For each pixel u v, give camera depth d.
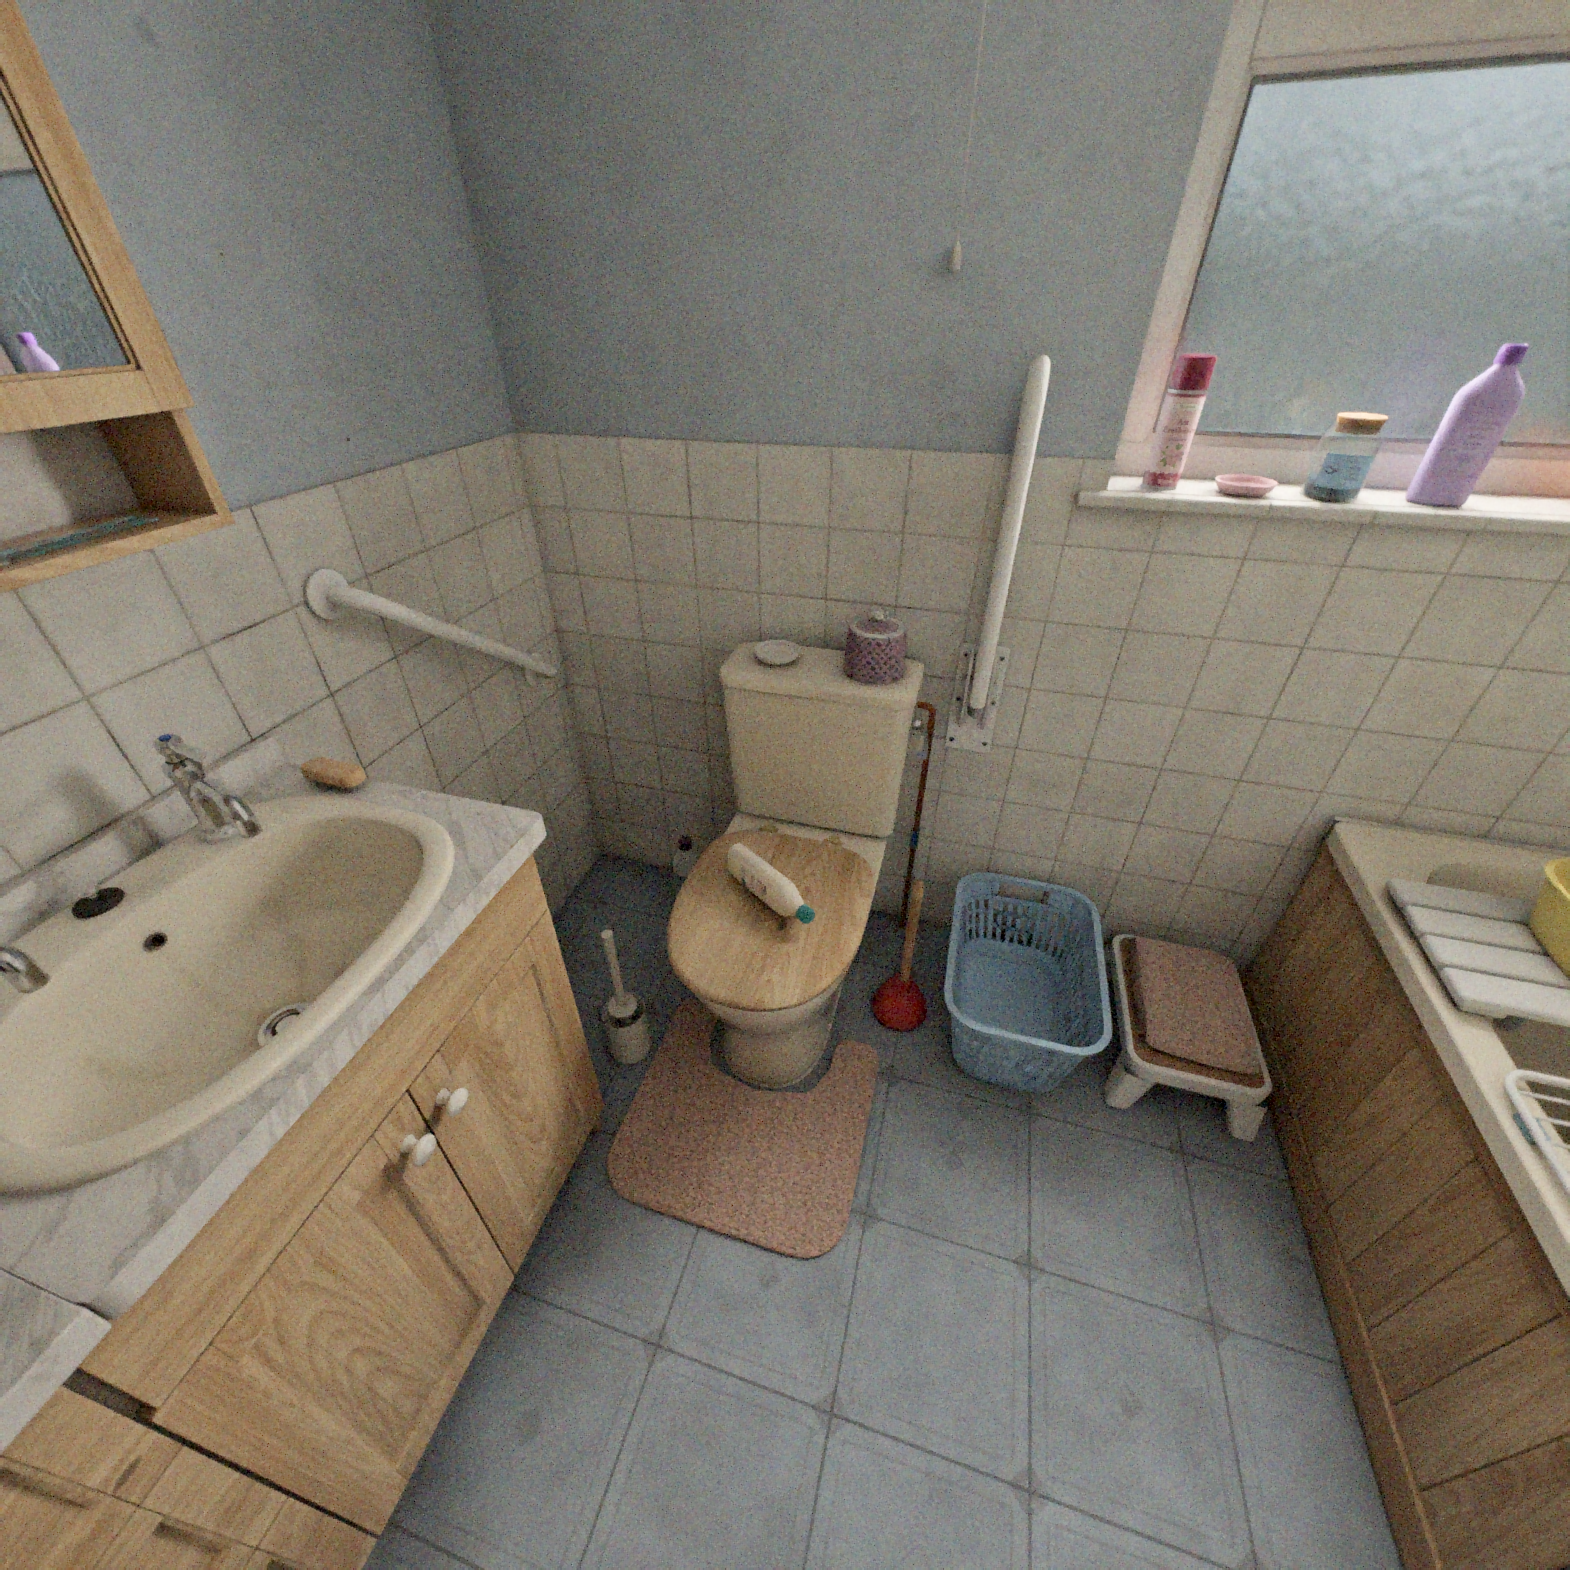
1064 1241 1.276
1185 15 0.891
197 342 0.878
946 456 1.254
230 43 0.860
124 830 0.866
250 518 0.971
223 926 0.891
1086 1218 1.307
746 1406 1.091
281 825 0.925
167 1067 0.799
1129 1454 1.042
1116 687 1.401
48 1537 0.526
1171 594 1.275
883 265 1.128
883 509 1.338
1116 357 1.108
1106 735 1.465
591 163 1.165
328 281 1.029
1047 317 1.104
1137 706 1.411
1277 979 1.538
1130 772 1.497
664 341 1.288
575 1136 1.296
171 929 0.837
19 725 0.768
